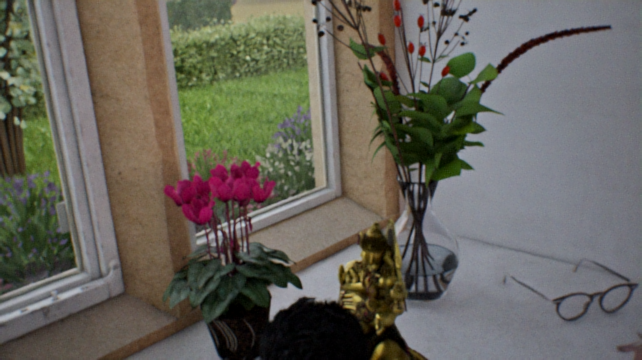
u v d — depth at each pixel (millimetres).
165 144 844
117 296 902
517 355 799
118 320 873
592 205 991
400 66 1177
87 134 824
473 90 843
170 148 851
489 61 1047
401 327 881
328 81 1176
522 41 997
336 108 1202
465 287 983
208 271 774
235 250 811
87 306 865
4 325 767
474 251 1110
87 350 825
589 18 916
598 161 966
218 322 788
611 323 857
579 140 978
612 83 918
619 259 984
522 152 1051
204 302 752
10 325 791
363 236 654
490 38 1035
